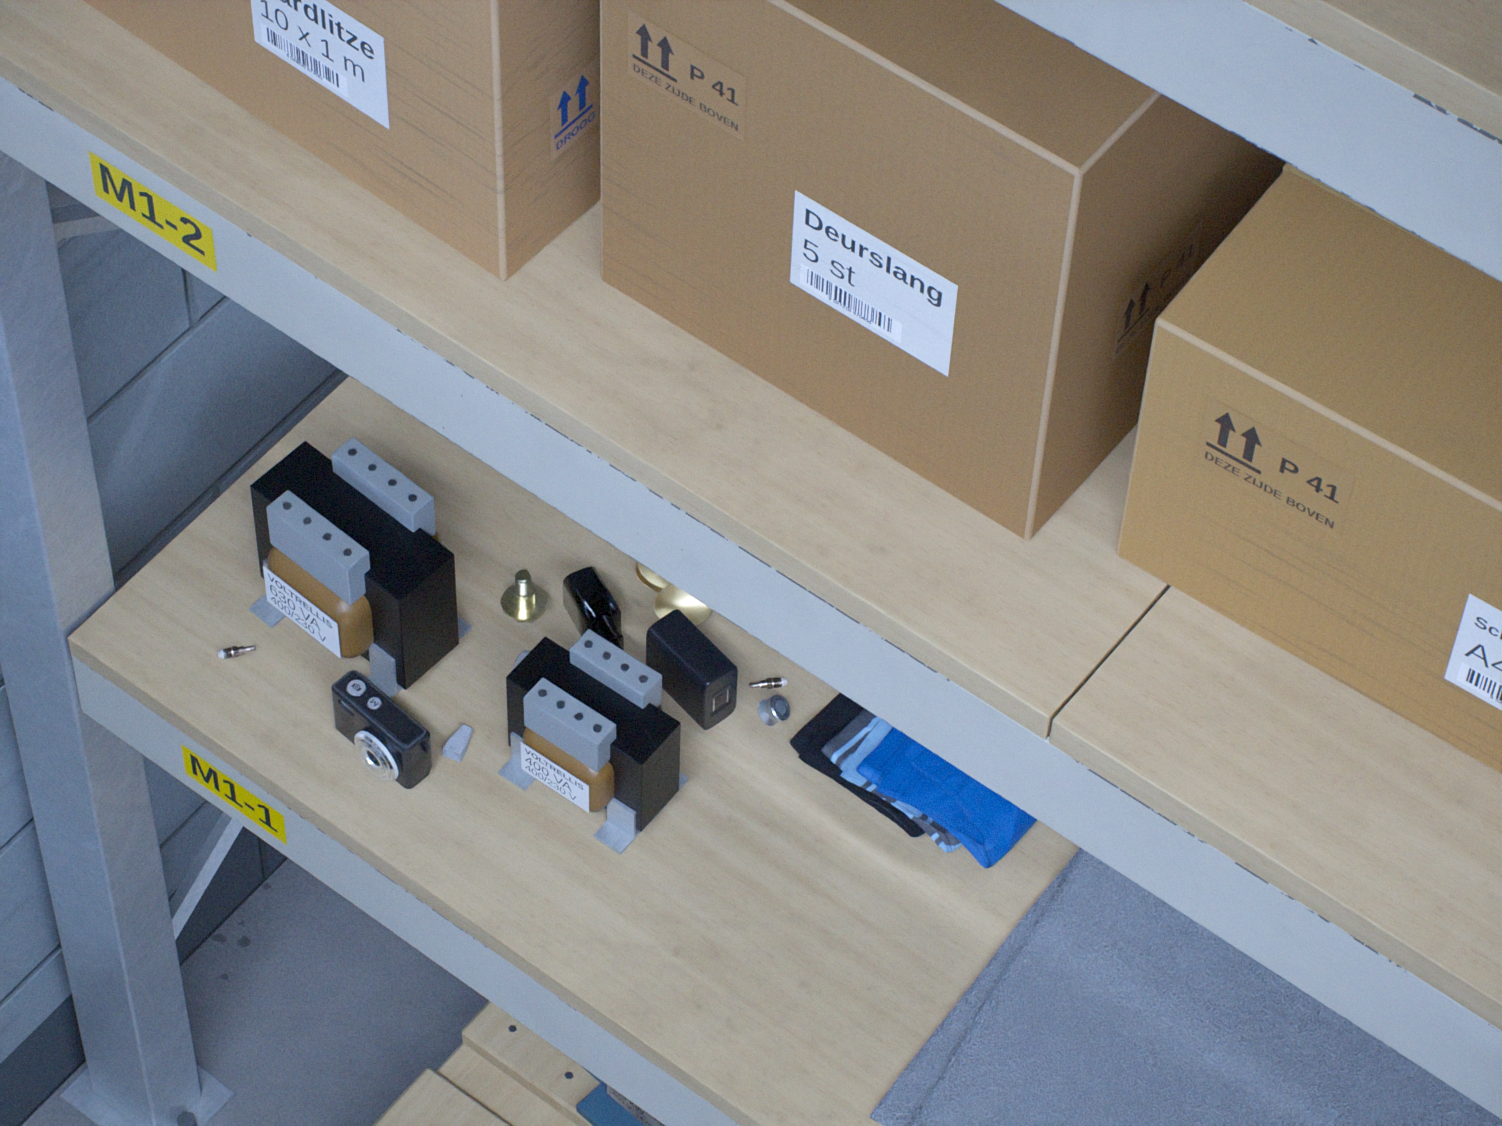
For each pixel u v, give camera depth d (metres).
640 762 2.735
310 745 2.862
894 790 2.805
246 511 2.986
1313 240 2.034
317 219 2.309
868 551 2.167
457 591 2.942
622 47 2.111
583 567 2.955
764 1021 2.727
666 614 2.855
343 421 3.036
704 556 2.231
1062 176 1.938
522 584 2.892
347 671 2.900
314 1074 3.588
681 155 2.142
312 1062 3.596
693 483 2.195
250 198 2.318
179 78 2.374
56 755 3.078
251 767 2.852
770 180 2.103
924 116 1.979
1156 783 2.078
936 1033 2.716
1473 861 2.050
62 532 2.838
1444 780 2.079
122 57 2.385
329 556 2.784
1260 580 2.097
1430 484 1.955
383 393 2.353
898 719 2.209
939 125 1.975
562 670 2.781
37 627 2.932
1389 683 2.087
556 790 2.794
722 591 2.243
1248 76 1.668
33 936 3.383
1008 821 2.800
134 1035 3.392
